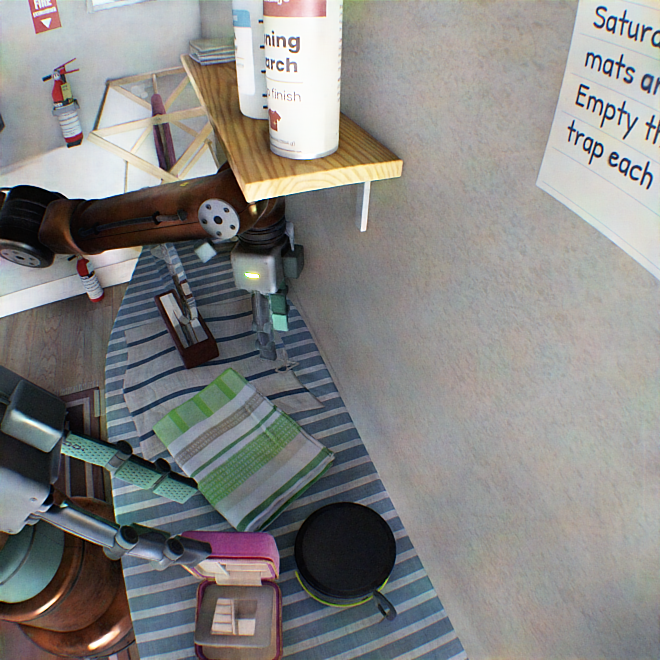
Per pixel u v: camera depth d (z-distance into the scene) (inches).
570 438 9.86
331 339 30.45
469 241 12.36
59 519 8.80
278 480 21.49
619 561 8.38
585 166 7.45
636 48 5.31
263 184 13.43
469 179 11.48
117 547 9.65
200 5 53.27
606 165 6.94
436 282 14.88
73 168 65.41
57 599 28.80
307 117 13.34
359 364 25.74
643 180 6.23
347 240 22.36
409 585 18.14
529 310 10.53
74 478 54.94
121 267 83.14
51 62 51.62
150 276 34.01
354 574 16.42
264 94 16.50
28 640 37.87
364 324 23.17
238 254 20.22
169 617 16.79
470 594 17.45
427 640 16.18
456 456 16.40
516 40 7.98
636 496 7.80
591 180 7.42
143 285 33.23
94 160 66.09
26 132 57.40
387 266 18.49
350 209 20.81
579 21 6.17
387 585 18.18
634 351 7.46
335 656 15.82
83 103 58.48
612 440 8.42
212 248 21.35
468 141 10.97
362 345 24.35
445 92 11.17
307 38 11.36
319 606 17.52
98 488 54.21
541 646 12.08
